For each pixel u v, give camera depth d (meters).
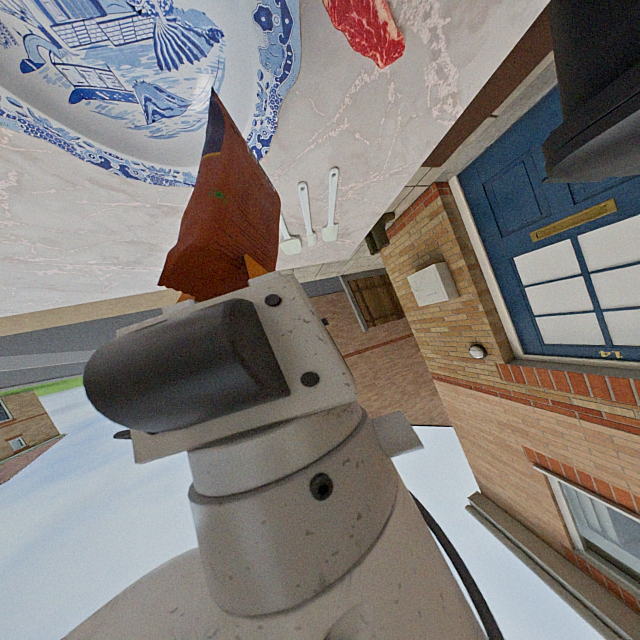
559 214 1.011
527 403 1.440
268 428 0.052
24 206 0.237
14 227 0.262
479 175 1.233
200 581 0.078
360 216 0.468
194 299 0.090
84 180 0.226
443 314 1.777
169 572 0.083
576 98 0.302
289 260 0.627
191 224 0.087
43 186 0.221
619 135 0.275
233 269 0.104
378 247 1.660
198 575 0.080
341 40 0.167
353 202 0.404
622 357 1.031
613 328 1.026
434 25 0.173
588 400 1.118
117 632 0.065
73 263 0.366
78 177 0.221
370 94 0.214
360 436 0.060
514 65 0.739
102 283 0.466
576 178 0.421
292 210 0.379
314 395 0.054
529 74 0.791
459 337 1.729
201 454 0.050
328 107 0.216
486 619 0.053
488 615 0.054
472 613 0.055
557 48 0.307
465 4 0.165
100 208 0.267
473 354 1.596
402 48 0.178
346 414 0.063
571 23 0.283
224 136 0.108
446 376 2.105
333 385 0.054
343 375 0.055
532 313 1.303
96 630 0.073
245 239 0.110
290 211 0.380
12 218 0.248
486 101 0.854
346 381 0.054
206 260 0.090
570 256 1.051
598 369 1.080
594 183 0.883
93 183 0.231
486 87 0.793
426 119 0.261
